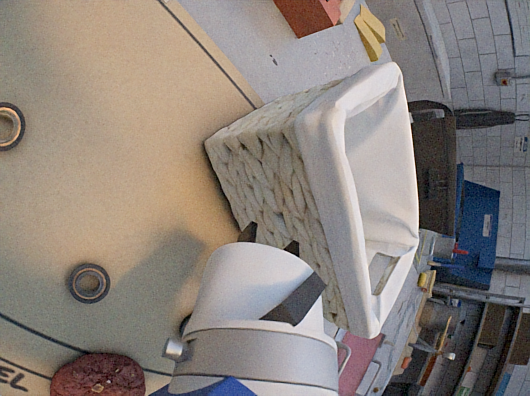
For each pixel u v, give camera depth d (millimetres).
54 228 169
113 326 196
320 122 141
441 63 1622
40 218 162
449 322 1002
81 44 175
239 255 134
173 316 234
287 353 84
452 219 490
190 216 245
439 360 1894
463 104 2345
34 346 149
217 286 121
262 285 120
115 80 196
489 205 2436
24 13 141
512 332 1362
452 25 1765
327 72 392
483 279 2051
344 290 195
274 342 87
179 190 237
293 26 331
